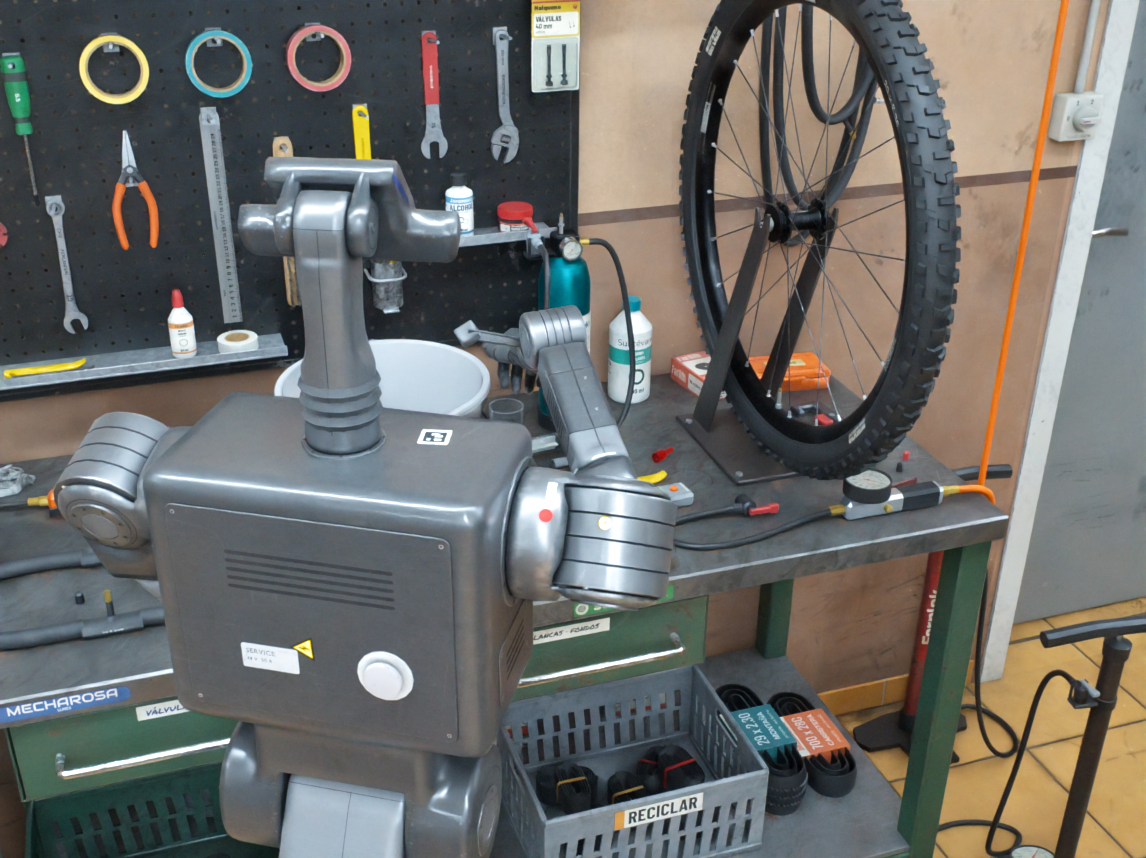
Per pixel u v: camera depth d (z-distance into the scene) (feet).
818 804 7.420
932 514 6.172
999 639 9.629
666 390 7.394
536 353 5.054
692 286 7.017
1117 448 9.902
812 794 7.492
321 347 3.271
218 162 6.266
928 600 8.720
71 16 5.788
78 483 3.652
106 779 5.243
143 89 5.900
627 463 4.698
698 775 7.201
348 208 3.157
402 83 6.384
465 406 5.311
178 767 5.328
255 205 3.446
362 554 3.286
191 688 3.648
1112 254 9.037
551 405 4.989
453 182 6.540
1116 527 10.292
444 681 3.414
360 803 3.823
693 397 7.313
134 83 5.995
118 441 3.710
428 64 6.358
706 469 6.560
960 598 6.364
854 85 7.134
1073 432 9.680
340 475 3.323
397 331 6.963
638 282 7.361
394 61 6.324
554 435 6.710
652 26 6.718
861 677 9.381
